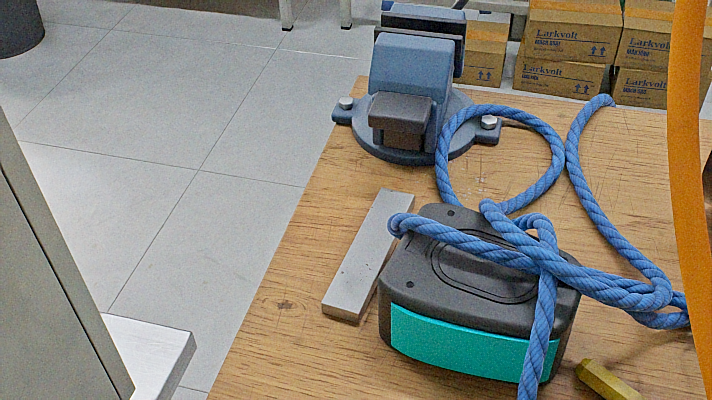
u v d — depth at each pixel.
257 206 1.721
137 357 0.591
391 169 0.527
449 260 0.391
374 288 0.442
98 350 0.486
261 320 0.430
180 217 1.703
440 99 0.489
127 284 1.556
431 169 0.525
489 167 0.525
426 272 0.383
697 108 0.136
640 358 0.402
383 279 0.382
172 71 2.167
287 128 1.940
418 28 0.523
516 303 0.368
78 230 1.683
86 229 1.684
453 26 0.514
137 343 0.601
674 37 0.138
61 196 1.772
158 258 1.609
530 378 0.343
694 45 0.136
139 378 0.576
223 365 0.408
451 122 0.528
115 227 1.686
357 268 0.445
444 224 0.409
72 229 1.686
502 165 0.526
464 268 0.386
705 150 0.530
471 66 2.009
